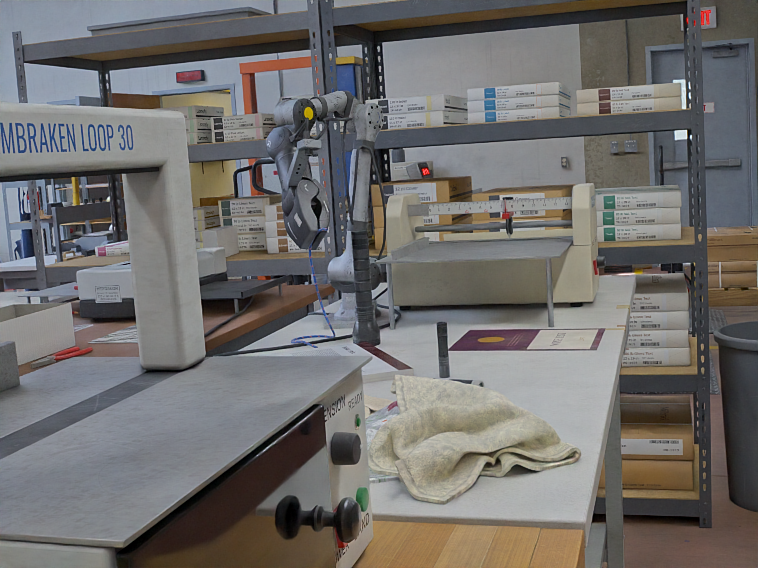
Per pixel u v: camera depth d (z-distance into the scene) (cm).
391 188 346.8
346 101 215.7
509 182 1007.4
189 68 1087.8
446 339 161.8
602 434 125.4
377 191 348.4
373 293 269.2
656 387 316.0
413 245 222.0
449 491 106.7
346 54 1035.7
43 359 197.0
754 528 314.4
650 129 305.1
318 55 331.2
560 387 151.1
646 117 304.9
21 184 875.9
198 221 386.5
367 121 218.5
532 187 362.0
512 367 167.2
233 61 1072.1
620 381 319.0
